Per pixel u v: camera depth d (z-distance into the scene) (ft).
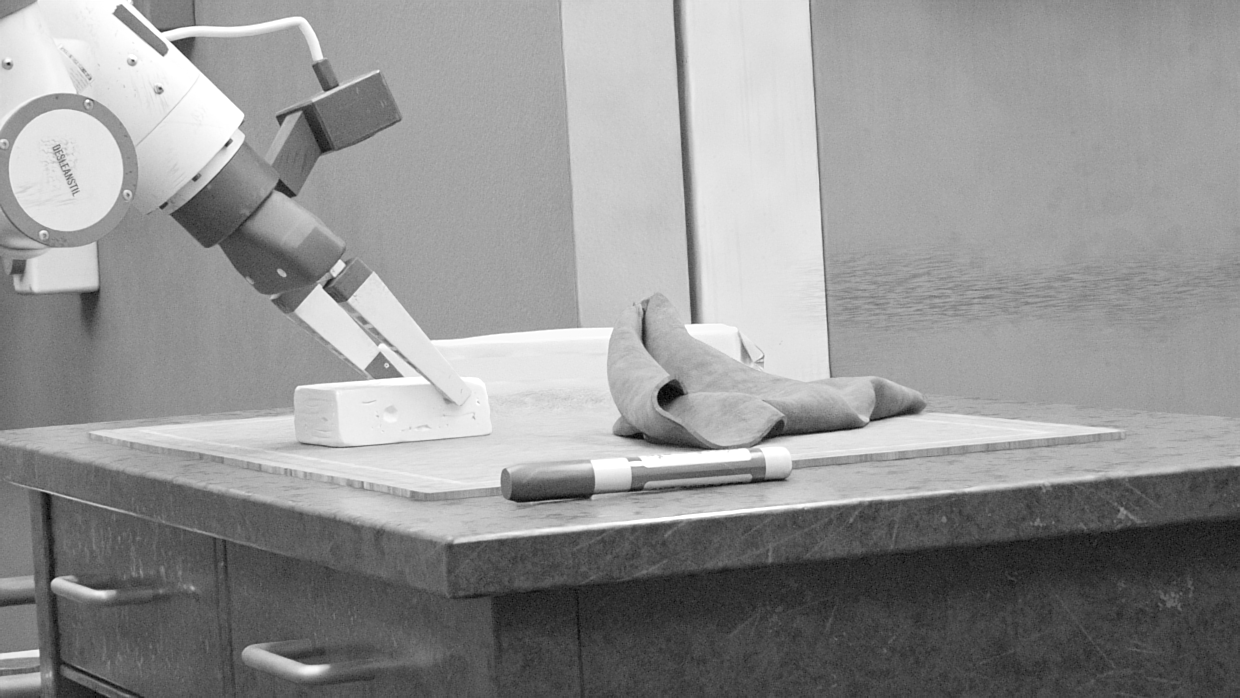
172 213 6.473
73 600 7.433
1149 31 9.066
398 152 9.601
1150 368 9.089
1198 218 9.132
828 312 8.749
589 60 8.488
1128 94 9.047
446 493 5.455
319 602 5.836
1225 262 9.166
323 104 6.492
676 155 8.579
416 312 9.559
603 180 8.508
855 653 5.267
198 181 6.405
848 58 8.746
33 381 13.799
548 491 5.309
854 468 5.604
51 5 6.280
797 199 8.705
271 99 10.639
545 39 8.543
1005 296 8.926
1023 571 5.370
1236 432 5.874
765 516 5.076
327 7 10.078
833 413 6.178
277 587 6.052
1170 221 9.101
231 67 11.003
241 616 6.270
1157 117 9.080
